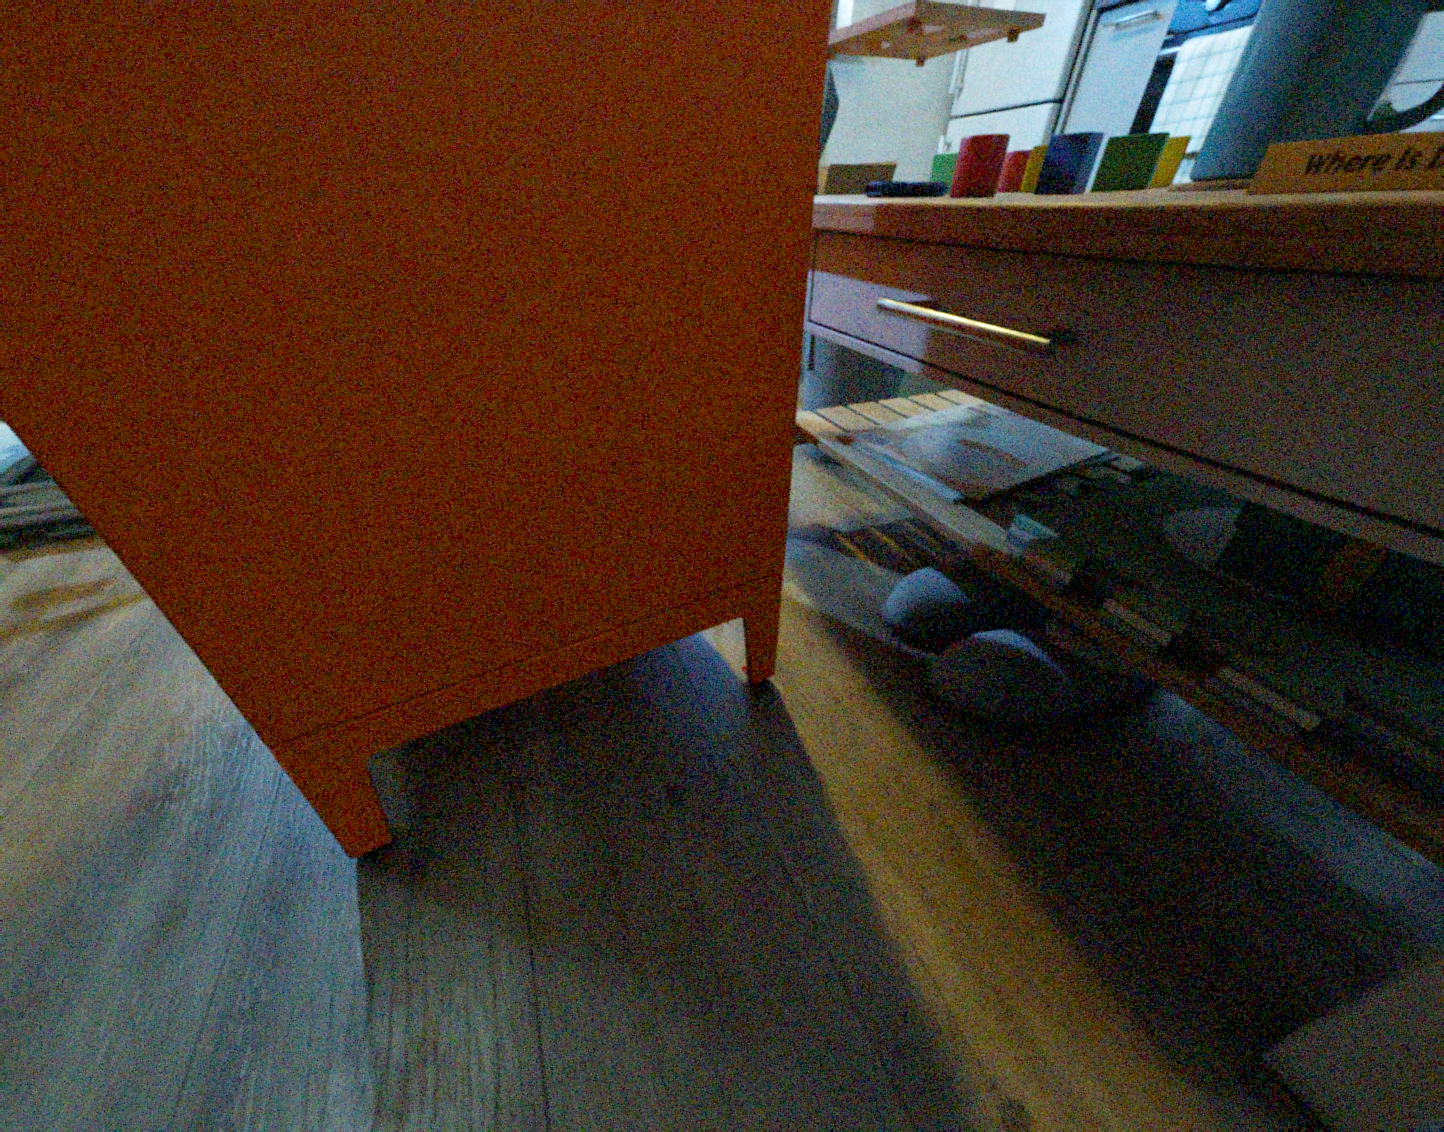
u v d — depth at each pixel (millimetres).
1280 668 340
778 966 376
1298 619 378
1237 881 425
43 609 699
